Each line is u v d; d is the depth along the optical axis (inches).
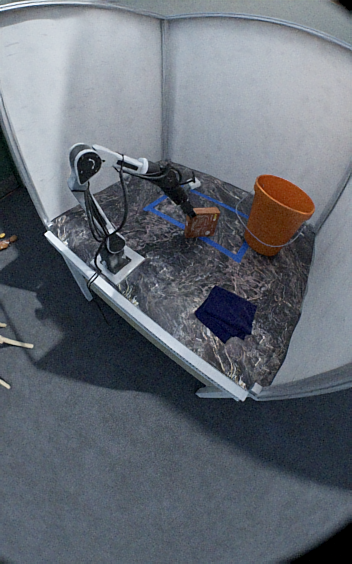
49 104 22.00
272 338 20.95
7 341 41.67
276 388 14.04
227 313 22.97
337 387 6.95
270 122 26.64
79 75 21.59
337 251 18.72
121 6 12.88
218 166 42.49
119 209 37.38
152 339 43.44
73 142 30.20
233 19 13.07
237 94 26.66
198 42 21.59
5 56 11.43
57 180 32.47
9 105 17.70
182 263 28.82
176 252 30.15
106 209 37.60
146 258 29.64
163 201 38.54
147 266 28.72
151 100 35.82
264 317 22.82
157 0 15.63
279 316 22.65
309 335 16.37
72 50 17.21
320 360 11.45
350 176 19.70
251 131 30.89
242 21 12.51
